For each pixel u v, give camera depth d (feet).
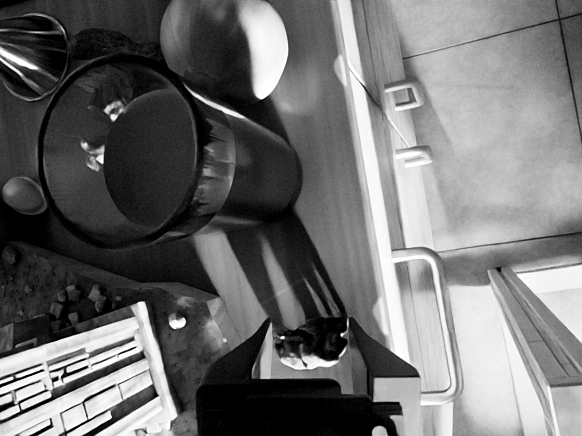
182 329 1.029
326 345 0.885
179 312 1.039
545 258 3.224
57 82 1.225
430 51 3.444
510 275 2.802
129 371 0.945
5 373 0.712
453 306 3.393
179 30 0.875
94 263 1.199
